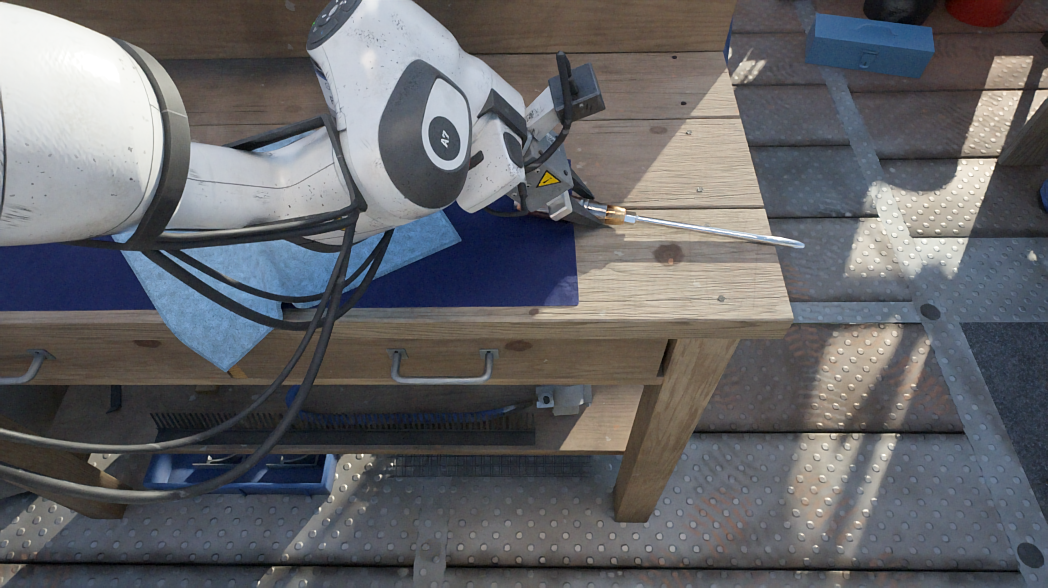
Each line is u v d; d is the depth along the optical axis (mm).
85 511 1344
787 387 1530
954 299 1658
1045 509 1354
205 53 911
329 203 479
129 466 1462
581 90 553
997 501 1366
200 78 896
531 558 1326
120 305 678
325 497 1410
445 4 844
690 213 731
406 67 460
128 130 290
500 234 720
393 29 457
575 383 817
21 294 690
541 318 656
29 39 263
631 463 1101
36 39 266
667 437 954
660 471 1083
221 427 378
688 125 815
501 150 526
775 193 1883
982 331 1602
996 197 1851
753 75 2193
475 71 523
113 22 872
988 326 1610
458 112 474
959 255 1737
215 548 1355
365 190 455
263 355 760
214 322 662
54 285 696
